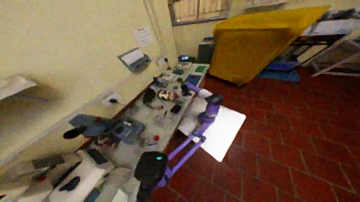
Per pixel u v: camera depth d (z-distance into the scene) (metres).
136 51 0.672
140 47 0.714
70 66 0.414
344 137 0.930
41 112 0.386
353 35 1.273
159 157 0.233
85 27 0.412
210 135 0.598
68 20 0.364
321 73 1.498
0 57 0.276
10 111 0.322
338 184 0.726
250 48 1.047
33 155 0.410
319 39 1.163
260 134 1.068
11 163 0.364
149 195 0.180
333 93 1.303
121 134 0.501
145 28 0.691
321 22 1.074
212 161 0.955
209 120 0.537
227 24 1.027
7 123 0.325
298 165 0.837
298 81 1.566
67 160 0.414
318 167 0.808
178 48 2.665
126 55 0.615
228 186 0.810
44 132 0.407
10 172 0.297
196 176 0.890
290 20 0.712
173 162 1.002
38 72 0.345
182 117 0.660
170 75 1.027
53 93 0.397
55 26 0.342
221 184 0.825
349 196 0.679
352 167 0.779
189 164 0.968
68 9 0.354
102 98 0.593
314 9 0.738
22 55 0.306
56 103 0.416
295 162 0.854
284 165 0.852
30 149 0.395
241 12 1.496
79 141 0.561
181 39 2.364
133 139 0.560
